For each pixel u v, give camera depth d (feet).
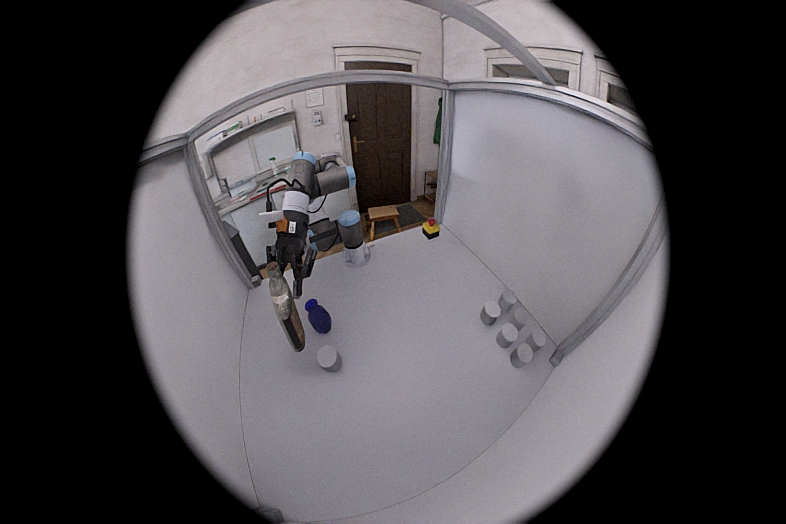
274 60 3.139
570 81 1.791
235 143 4.177
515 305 1.875
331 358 1.356
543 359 1.312
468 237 2.620
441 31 4.570
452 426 1.041
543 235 1.422
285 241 1.070
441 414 1.131
